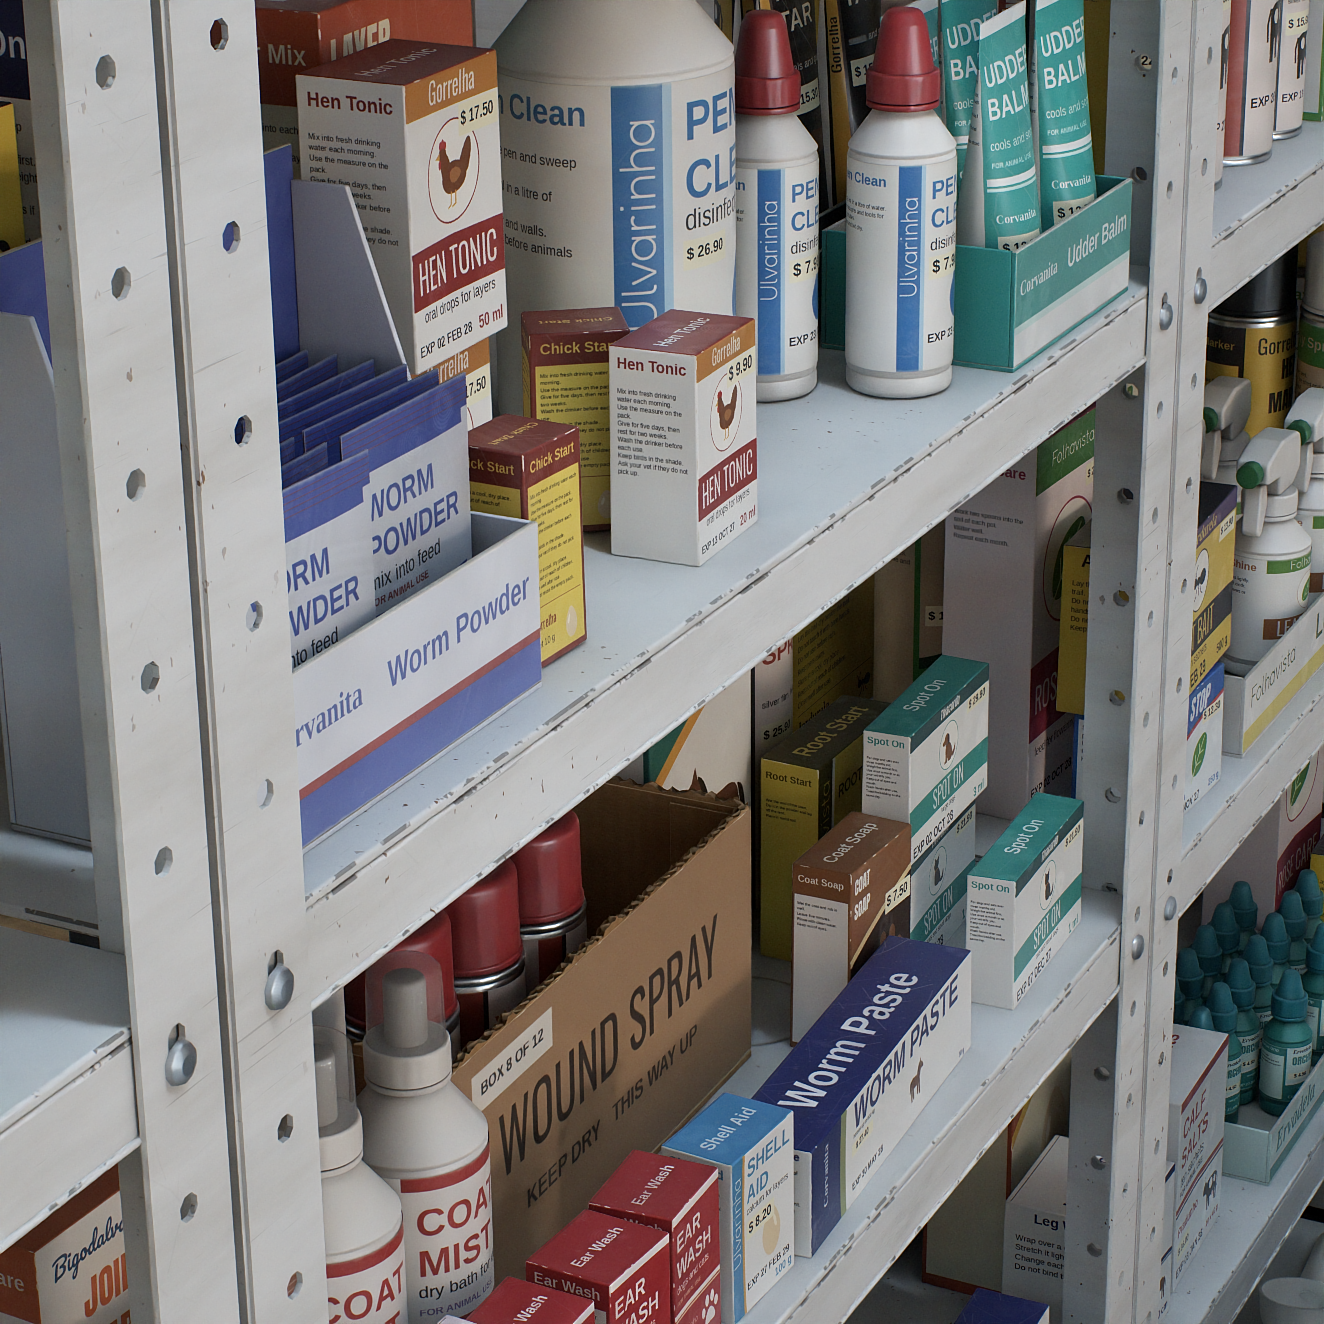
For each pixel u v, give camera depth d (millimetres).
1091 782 1622
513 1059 1273
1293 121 1740
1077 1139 1695
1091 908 1620
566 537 1079
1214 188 1640
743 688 1532
